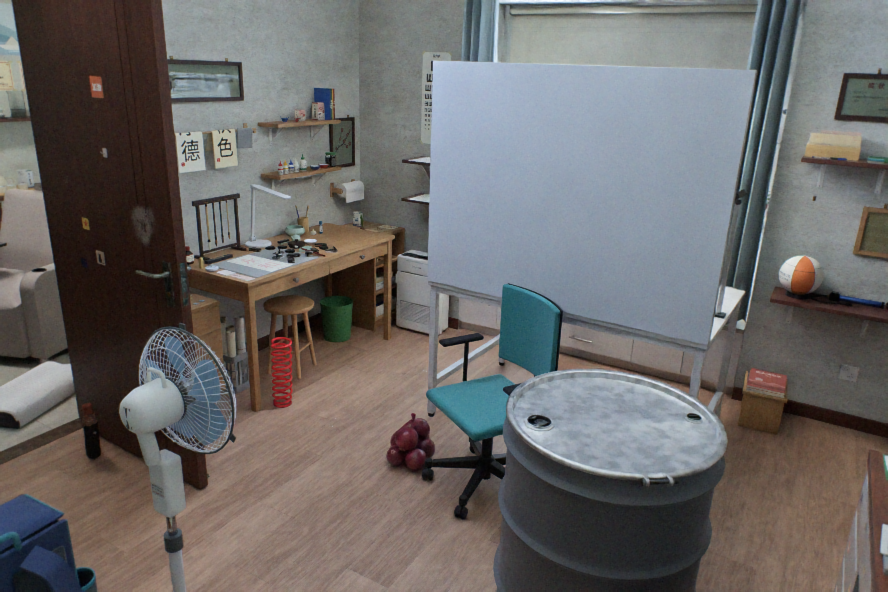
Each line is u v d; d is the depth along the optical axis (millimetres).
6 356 4153
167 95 2410
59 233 3018
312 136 4424
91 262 2931
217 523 2722
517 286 3000
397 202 4841
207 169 3743
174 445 2941
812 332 3638
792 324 3680
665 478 1651
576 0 4102
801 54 3330
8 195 4425
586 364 4345
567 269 2933
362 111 4791
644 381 2177
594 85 2663
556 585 1831
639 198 2680
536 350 2918
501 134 2941
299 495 2918
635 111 2602
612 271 2821
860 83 3227
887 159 3181
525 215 2978
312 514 2798
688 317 2694
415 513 2828
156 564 2489
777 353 3760
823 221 3472
